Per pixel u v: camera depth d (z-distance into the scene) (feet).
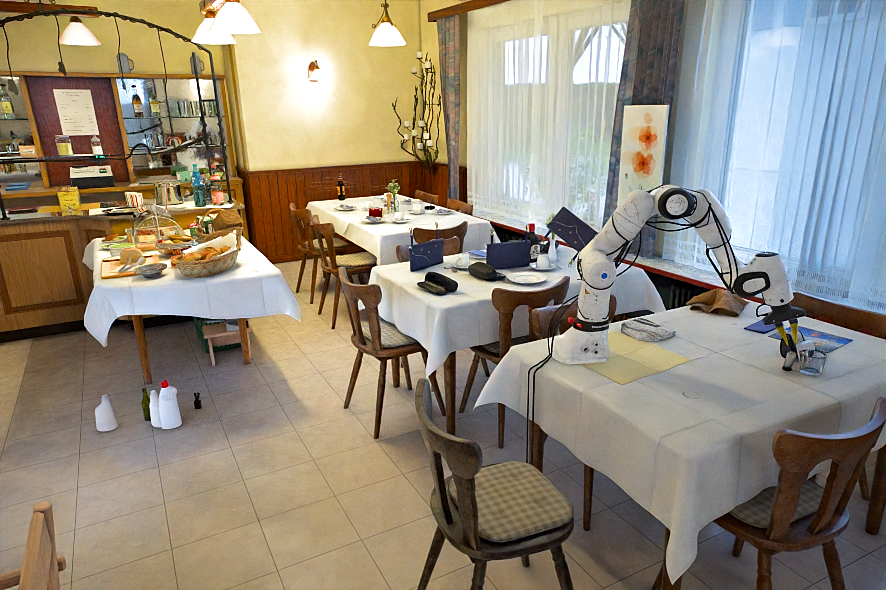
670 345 7.777
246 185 21.633
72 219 15.022
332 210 17.990
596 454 6.524
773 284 6.972
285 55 20.555
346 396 11.492
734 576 7.424
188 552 7.981
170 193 16.081
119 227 14.934
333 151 22.132
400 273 11.266
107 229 14.882
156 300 10.877
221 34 14.367
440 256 11.811
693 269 13.002
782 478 5.498
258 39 20.053
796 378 6.828
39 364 13.882
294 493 9.100
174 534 8.318
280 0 20.066
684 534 5.326
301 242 17.648
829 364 7.168
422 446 10.248
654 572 7.489
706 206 6.805
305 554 7.881
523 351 7.673
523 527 5.899
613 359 7.386
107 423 10.907
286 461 9.911
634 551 7.829
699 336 8.050
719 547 7.889
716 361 7.291
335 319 15.609
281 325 15.967
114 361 13.945
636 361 7.319
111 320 10.942
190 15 20.857
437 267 11.625
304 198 22.022
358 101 22.090
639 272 11.159
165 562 7.824
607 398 6.440
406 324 10.479
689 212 6.718
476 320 9.691
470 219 16.261
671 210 6.676
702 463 5.489
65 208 15.538
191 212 15.483
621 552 7.814
